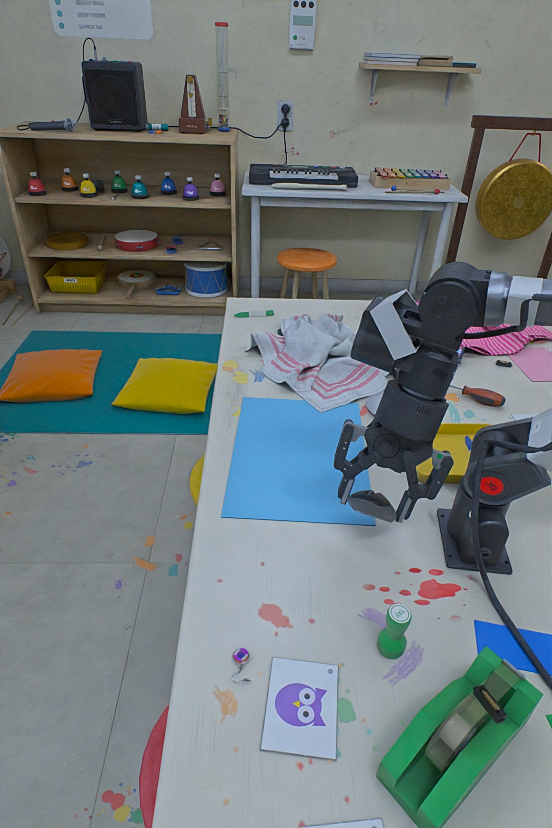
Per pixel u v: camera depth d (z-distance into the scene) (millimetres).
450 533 696
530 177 2434
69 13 2223
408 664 556
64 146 2497
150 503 1564
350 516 726
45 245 2530
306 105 2441
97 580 1335
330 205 2333
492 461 593
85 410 1931
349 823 439
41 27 2248
